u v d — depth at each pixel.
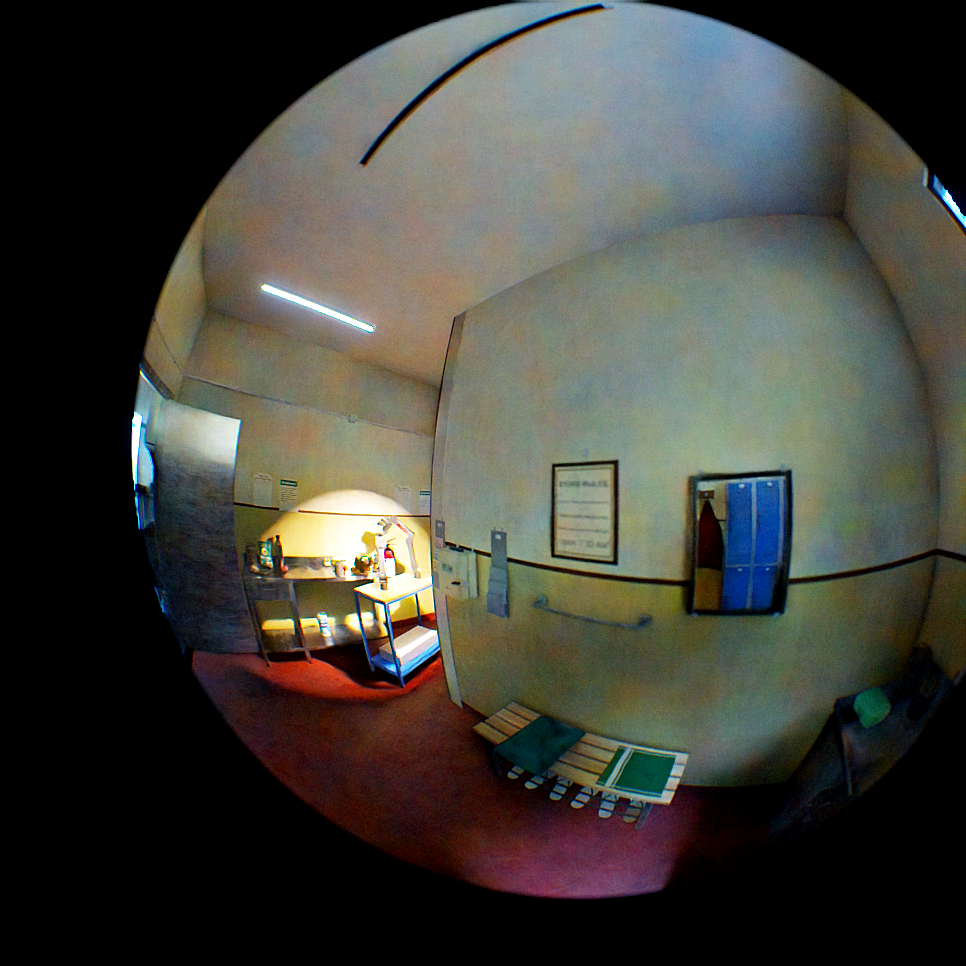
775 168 0.548
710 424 0.925
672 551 0.923
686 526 0.914
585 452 1.147
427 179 0.713
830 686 0.464
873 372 0.603
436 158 0.613
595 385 1.180
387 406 2.634
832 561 0.624
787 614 0.668
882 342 0.572
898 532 0.482
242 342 0.998
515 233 1.166
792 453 0.764
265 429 1.352
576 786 0.702
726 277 0.944
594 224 1.123
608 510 1.029
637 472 1.035
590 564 1.067
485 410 1.503
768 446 0.812
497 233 1.151
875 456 0.586
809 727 0.426
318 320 1.481
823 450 0.705
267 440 1.373
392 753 0.631
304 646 1.072
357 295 1.377
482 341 1.636
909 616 0.342
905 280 0.374
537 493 1.243
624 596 0.977
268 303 0.990
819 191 0.541
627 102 0.426
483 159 0.684
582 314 1.277
